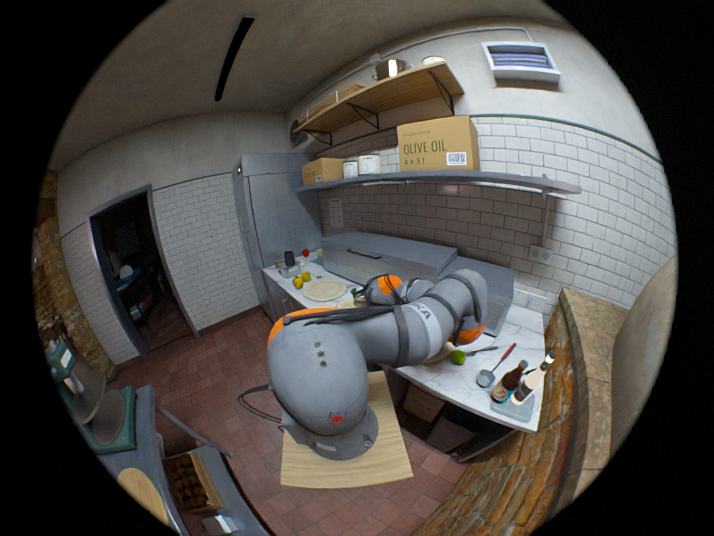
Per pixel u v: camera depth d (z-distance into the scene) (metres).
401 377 0.888
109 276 0.839
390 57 0.802
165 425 0.576
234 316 2.214
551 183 0.379
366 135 1.265
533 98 0.373
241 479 0.463
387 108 1.021
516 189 0.693
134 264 2.383
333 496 0.479
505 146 0.643
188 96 0.777
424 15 0.348
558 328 0.503
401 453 0.321
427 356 0.313
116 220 1.616
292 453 0.324
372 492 0.505
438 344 0.316
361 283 1.222
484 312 0.385
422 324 0.317
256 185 1.449
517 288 0.830
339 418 0.196
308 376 0.204
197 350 1.607
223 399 1.099
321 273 1.483
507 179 0.519
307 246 2.016
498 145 0.669
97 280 0.627
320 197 1.964
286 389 0.197
